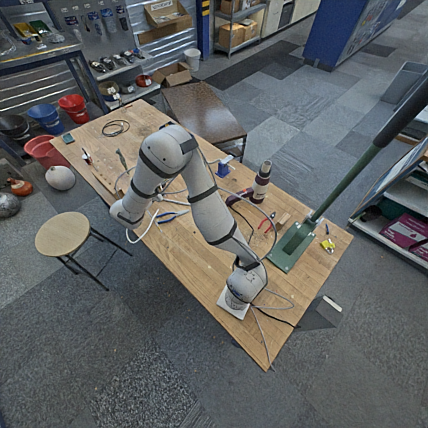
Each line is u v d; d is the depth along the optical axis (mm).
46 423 1305
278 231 1034
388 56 4083
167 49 3532
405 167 1516
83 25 2570
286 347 1506
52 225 1335
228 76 3712
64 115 2839
